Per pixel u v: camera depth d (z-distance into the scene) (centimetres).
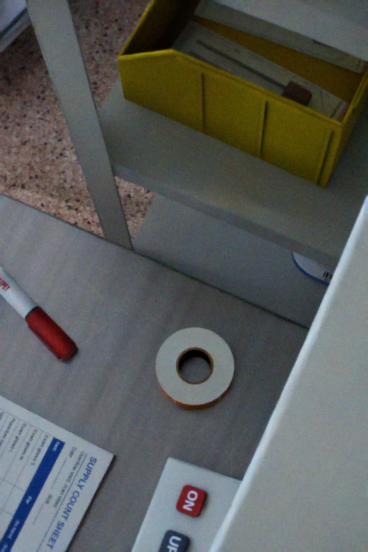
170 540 68.9
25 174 180.7
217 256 116.9
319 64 82.7
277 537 15.9
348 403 16.5
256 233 81.3
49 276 80.3
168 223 118.4
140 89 79.1
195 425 76.2
